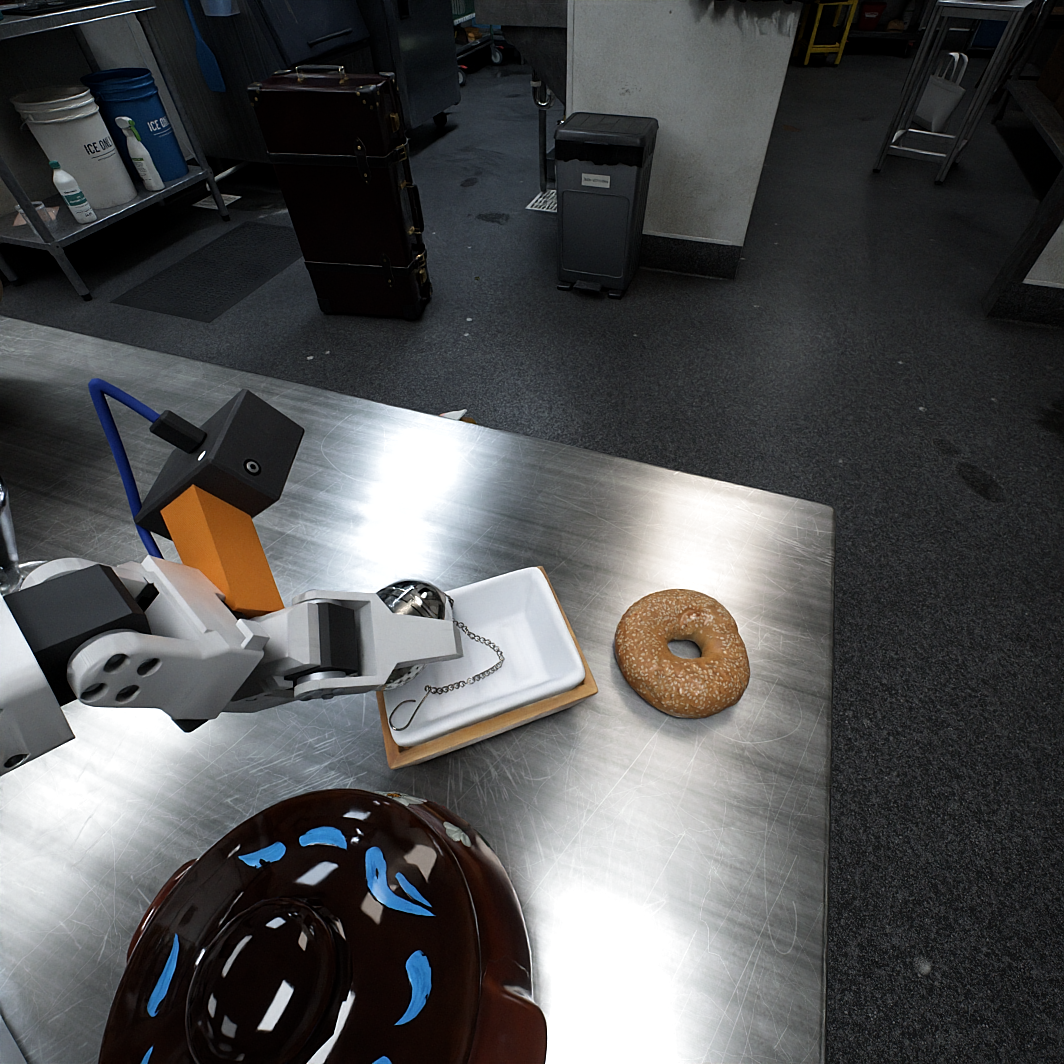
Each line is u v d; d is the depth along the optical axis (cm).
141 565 21.4
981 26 507.9
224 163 348.3
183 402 57.5
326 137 184.5
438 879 19.0
